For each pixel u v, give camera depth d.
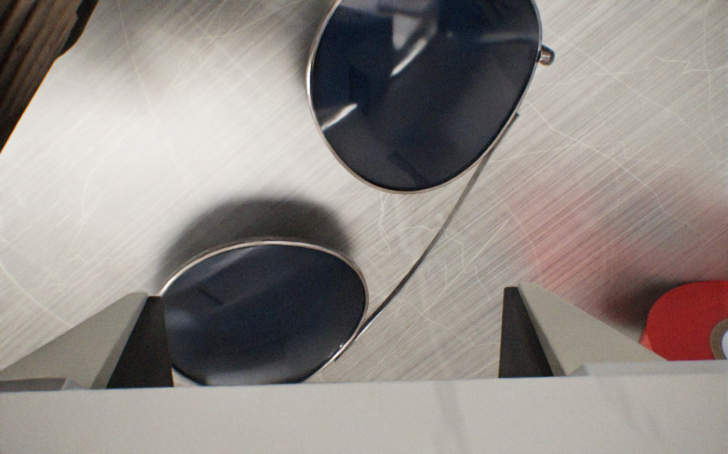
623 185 0.191
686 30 0.172
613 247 0.202
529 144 0.178
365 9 0.141
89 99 0.149
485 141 0.162
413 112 0.152
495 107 0.158
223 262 0.161
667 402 0.060
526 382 0.062
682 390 0.061
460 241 0.189
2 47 0.083
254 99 0.157
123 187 0.160
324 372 0.202
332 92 0.146
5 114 0.088
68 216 0.161
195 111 0.155
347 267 0.169
